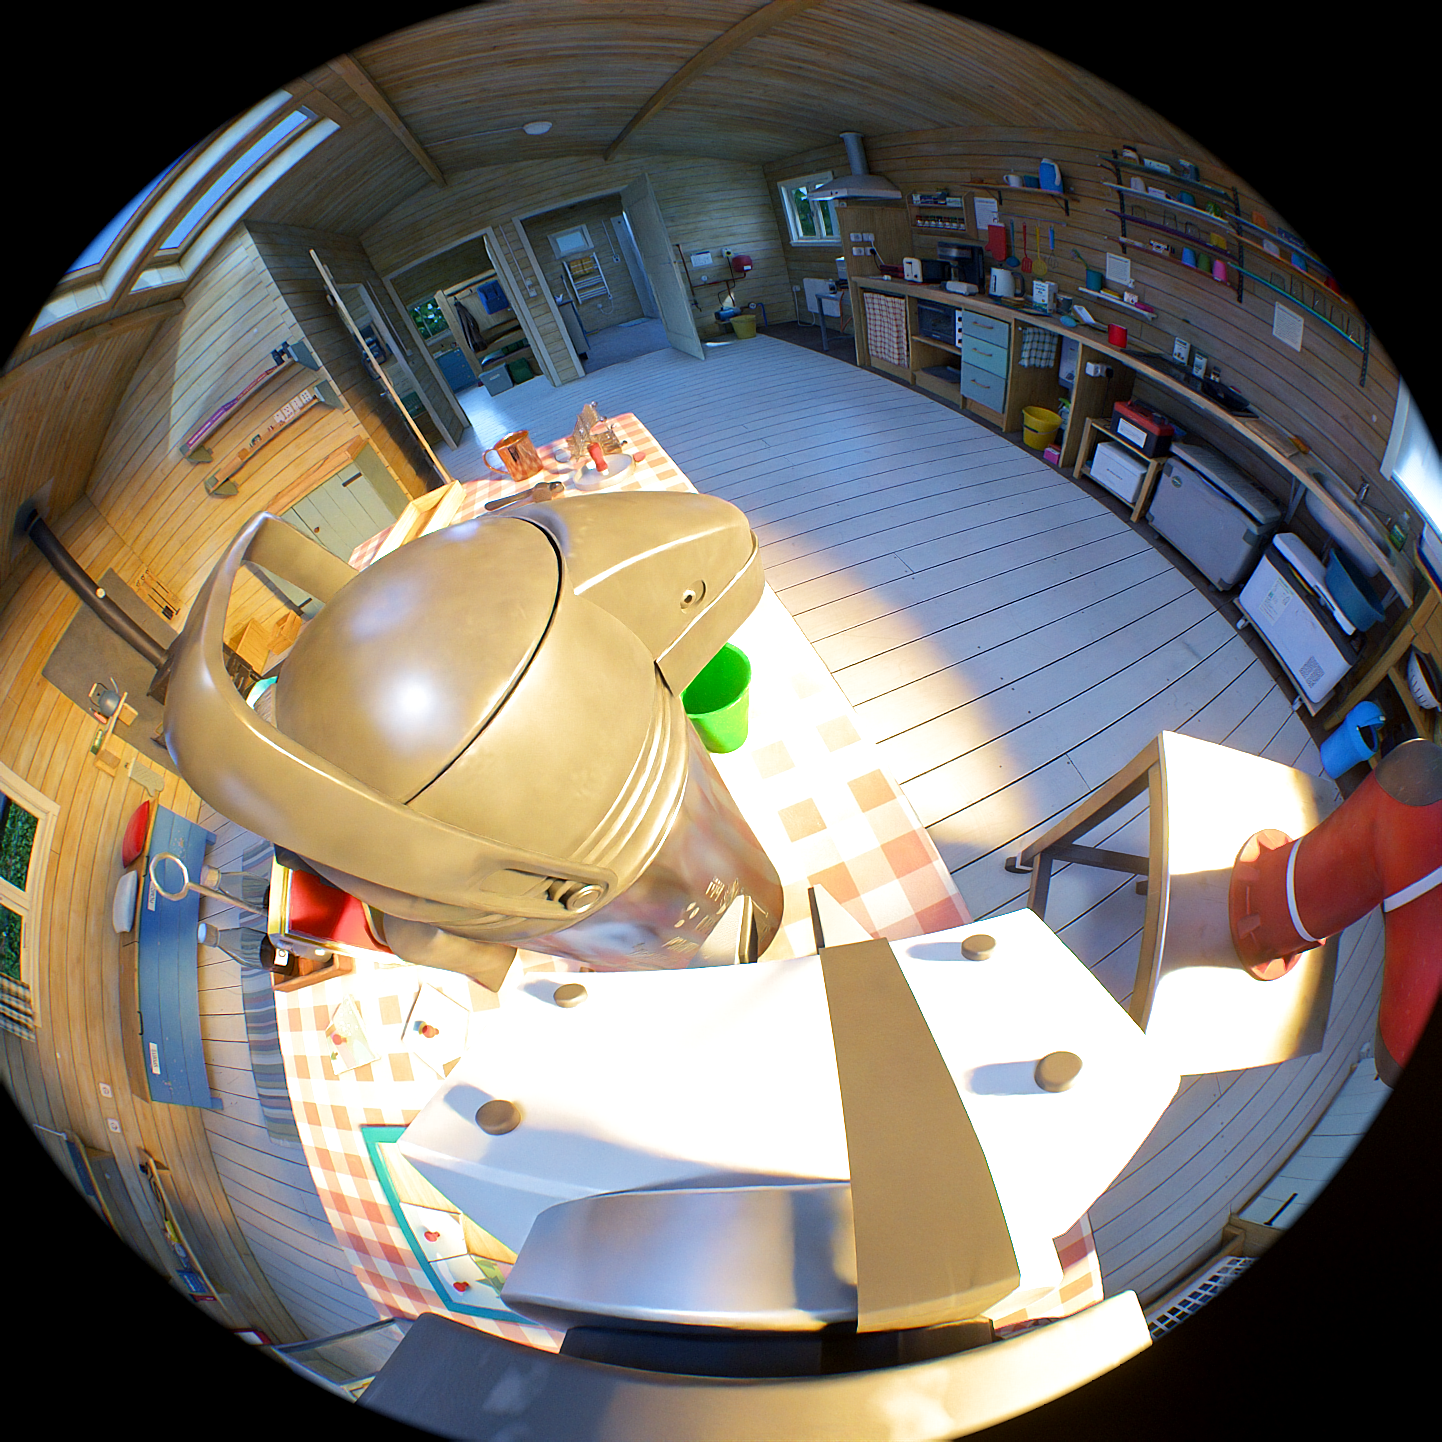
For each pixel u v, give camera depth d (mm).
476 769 80
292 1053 375
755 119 1164
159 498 1436
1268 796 333
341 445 1935
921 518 1688
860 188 1516
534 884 100
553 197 2193
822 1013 60
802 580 1627
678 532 116
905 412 2224
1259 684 949
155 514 1486
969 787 1121
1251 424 604
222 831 1732
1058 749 1101
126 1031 683
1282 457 533
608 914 135
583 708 95
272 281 912
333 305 1548
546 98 696
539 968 402
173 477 1414
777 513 1870
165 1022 873
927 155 1052
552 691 88
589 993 75
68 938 621
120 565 1415
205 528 1804
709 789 172
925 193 1379
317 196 748
